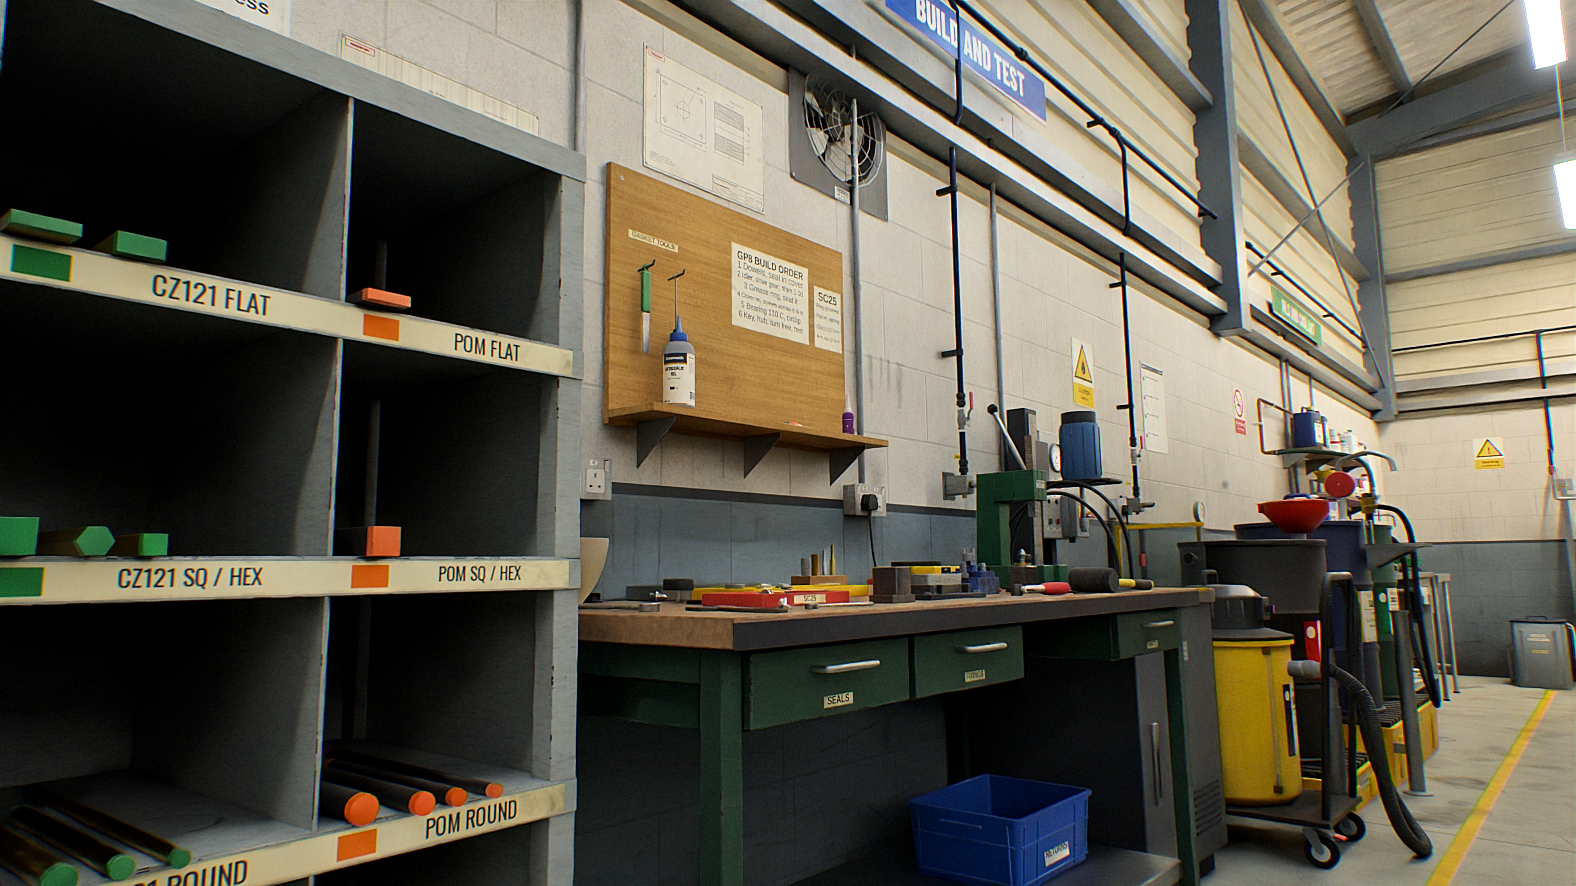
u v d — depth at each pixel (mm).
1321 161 8409
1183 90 5375
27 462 1304
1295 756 3378
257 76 1131
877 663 1445
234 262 1289
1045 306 3816
